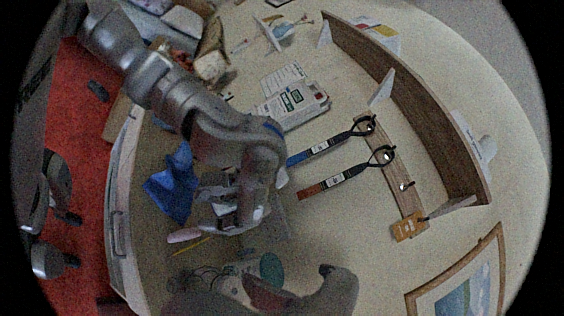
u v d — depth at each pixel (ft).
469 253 0.626
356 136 1.548
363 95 1.628
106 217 1.684
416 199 1.085
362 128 1.485
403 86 1.130
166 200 1.055
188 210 1.205
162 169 1.167
